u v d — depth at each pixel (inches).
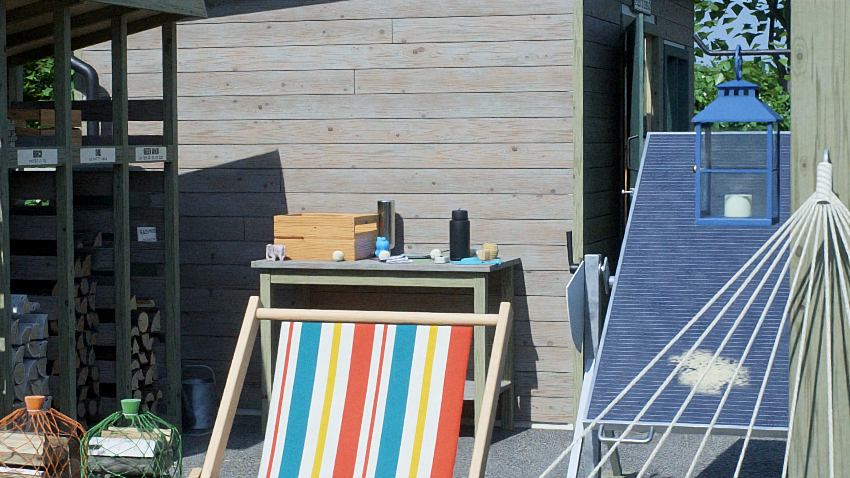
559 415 319.48
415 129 324.84
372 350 149.81
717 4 1947.38
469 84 321.34
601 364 223.55
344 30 327.97
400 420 146.63
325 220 313.15
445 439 144.89
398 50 325.04
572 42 315.20
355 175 328.85
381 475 144.76
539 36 316.93
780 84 1927.01
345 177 329.46
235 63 334.89
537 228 318.91
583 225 316.66
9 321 255.11
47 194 272.78
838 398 110.79
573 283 232.14
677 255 236.58
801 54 110.36
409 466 144.60
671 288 231.86
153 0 288.67
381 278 306.32
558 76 316.31
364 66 327.18
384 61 325.96
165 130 307.58
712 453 294.55
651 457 102.04
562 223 317.47
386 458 145.41
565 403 319.03
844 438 110.80
